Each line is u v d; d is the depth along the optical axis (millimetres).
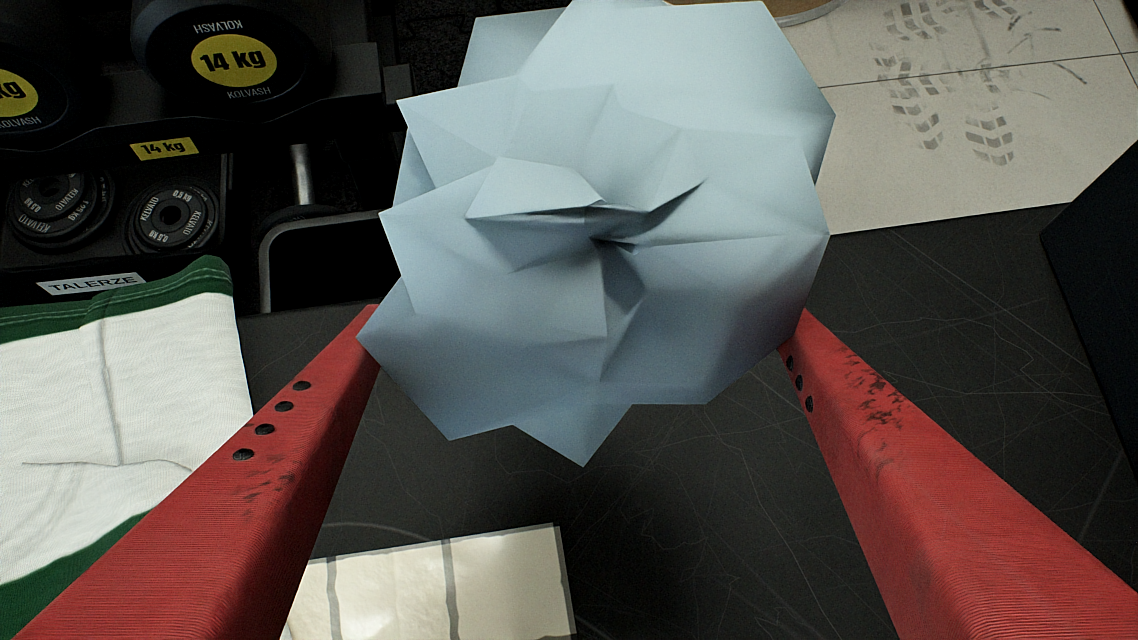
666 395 137
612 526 249
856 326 275
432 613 238
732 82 131
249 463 108
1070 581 84
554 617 238
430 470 254
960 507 96
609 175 126
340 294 939
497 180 117
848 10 1504
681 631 238
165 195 1271
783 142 126
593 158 128
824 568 246
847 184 1369
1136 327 250
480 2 1486
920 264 284
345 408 129
